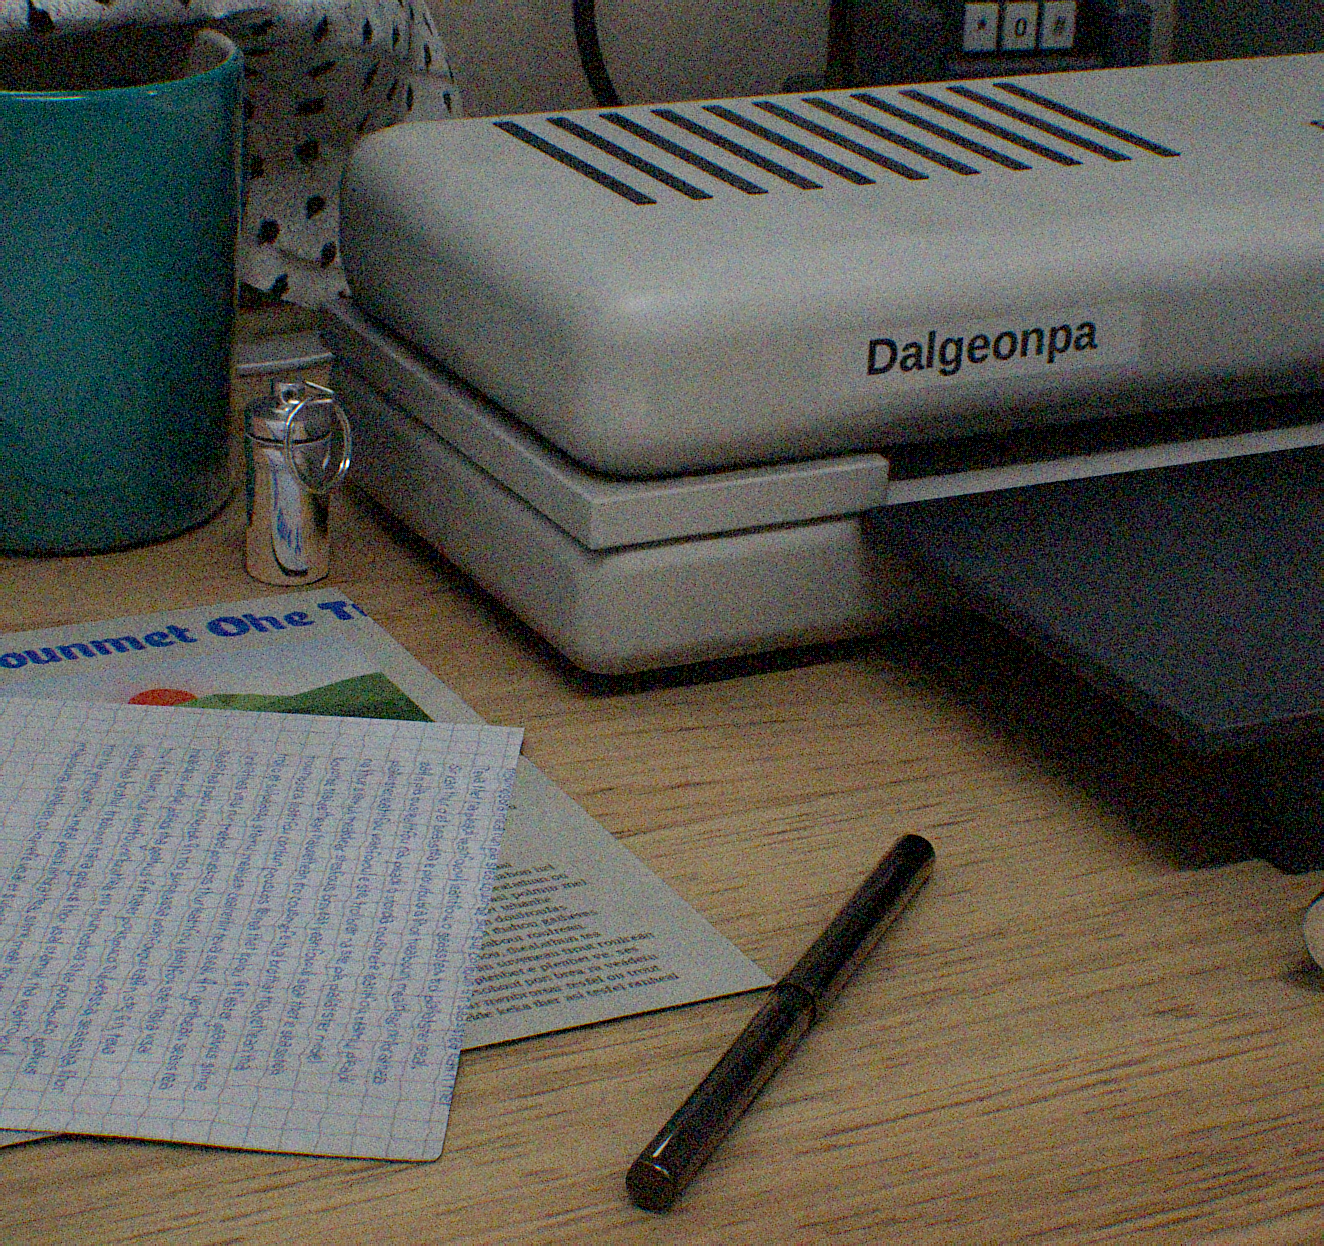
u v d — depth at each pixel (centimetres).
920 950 54.4
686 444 61.5
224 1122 48.2
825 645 66.0
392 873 55.7
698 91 105.7
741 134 69.8
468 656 64.7
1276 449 68.2
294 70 75.1
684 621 62.7
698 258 61.4
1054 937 55.0
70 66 71.8
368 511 71.8
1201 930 55.5
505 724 61.9
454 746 60.4
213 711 61.4
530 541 63.4
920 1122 49.4
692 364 60.8
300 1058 49.9
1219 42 110.8
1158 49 113.2
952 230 63.9
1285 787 57.1
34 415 67.0
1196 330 65.8
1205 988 53.6
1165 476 65.9
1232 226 66.0
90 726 60.5
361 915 54.2
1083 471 66.3
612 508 61.1
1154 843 58.4
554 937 54.0
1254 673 56.8
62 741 59.9
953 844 58.0
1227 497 64.9
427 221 66.0
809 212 64.4
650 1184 46.6
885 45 99.0
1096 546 62.1
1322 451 67.7
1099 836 58.6
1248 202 66.8
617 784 59.7
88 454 67.5
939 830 58.5
